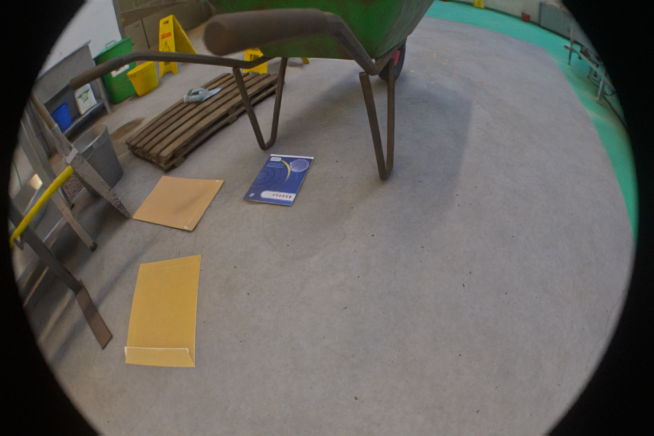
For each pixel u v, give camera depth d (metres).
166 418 0.432
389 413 0.436
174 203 0.917
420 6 0.685
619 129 1.066
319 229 0.774
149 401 0.457
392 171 0.904
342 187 0.876
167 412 0.443
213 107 1.248
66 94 1.712
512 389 0.406
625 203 0.655
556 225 0.668
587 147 0.926
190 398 0.475
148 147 1.088
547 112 1.157
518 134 1.009
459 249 0.676
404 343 0.537
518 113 1.139
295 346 0.560
